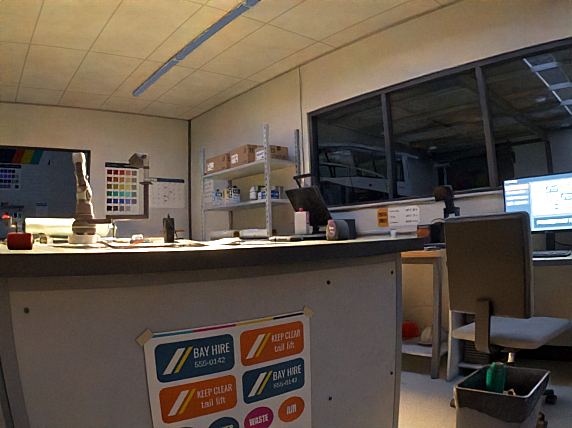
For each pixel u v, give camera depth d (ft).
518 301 4.629
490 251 5.009
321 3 9.818
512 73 31.704
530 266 4.567
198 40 11.419
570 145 46.042
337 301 3.518
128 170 18.082
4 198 27.273
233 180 17.024
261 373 2.963
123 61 12.604
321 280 3.417
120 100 16.436
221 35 11.470
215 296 2.794
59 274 1.999
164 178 19.203
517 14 7.959
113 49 11.610
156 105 17.564
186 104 17.761
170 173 19.425
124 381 2.322
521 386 4.023
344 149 33.798
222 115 17.847
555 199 7.080
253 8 9.711
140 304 2.453
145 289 2.485
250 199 14.318
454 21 9.354
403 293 10.650
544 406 5.243
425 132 52.144
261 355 2.977
